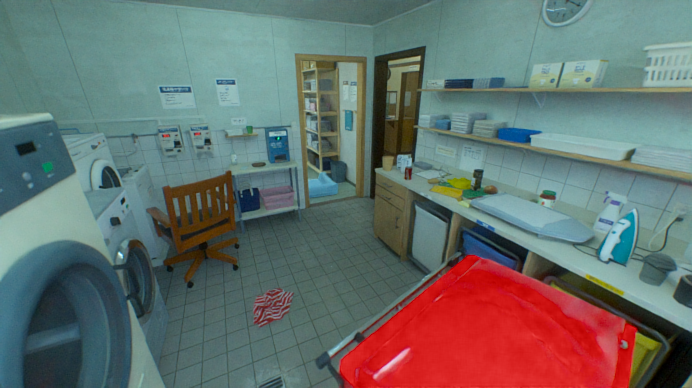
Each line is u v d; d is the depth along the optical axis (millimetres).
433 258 2231
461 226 1952
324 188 4214
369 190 4170
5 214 600
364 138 3843
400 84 6071
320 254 2760
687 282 973
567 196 1705
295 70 3125
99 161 1839
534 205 1659
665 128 1281
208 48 2697
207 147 2875
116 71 2461
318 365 818
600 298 1570
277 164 3128
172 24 2514
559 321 904
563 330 871
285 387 1538
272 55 2967
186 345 1787
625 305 1469
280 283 2352
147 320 1461
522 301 990
